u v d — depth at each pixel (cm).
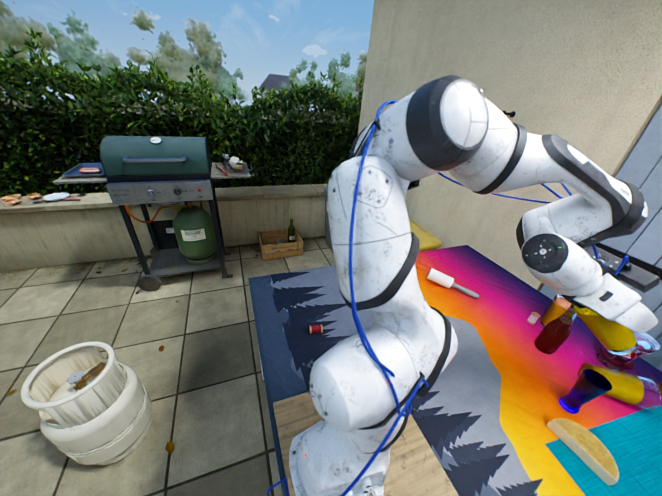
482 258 135.8
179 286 202.0
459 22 145.4
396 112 30.4
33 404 77.8
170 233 219.1
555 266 42.2
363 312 94.6
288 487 49.5
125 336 158.4
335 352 33.8
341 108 273.4
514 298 108.4
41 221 191.8
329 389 30.2
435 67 166.1
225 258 240.1
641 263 89.8
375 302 31.2
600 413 67.8
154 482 100.8
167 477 102.7
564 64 103.3
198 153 163.2
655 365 88.7
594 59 94.5
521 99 120.6
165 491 98.9
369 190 29.5
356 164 30.3
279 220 263.6
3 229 185.7
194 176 166.1
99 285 195.6
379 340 34.7
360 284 31.6
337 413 29.5
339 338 83.5
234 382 139.2
